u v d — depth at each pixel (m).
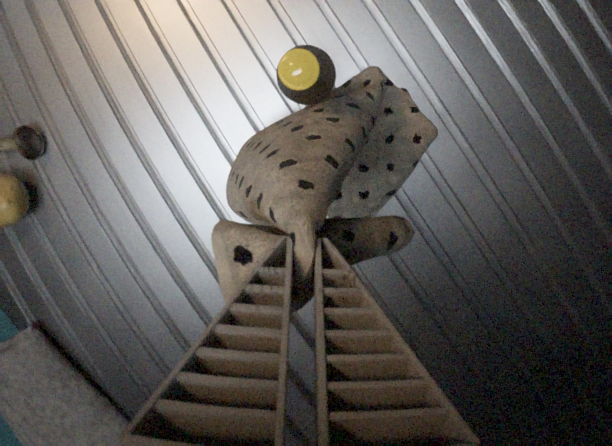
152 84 0.442
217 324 0.116
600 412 0.354
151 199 0.420
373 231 0.200
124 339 0.391
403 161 0.398
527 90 0.430
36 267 0.407
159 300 0.400
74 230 0.423
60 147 0.435
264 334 0.114
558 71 0.432
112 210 0.419
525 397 0.366
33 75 0.446
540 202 0.408
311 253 0.154
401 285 0.398
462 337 0.384
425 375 0.099
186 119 0.435
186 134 0.432
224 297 0.168
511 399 0.366
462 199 0.412
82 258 0.409
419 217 0.422
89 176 0.425
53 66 0.448
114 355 0.388
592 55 0.433
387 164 0.398
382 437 0.088
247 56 0.444
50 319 0.395
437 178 0.428
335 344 0.115
